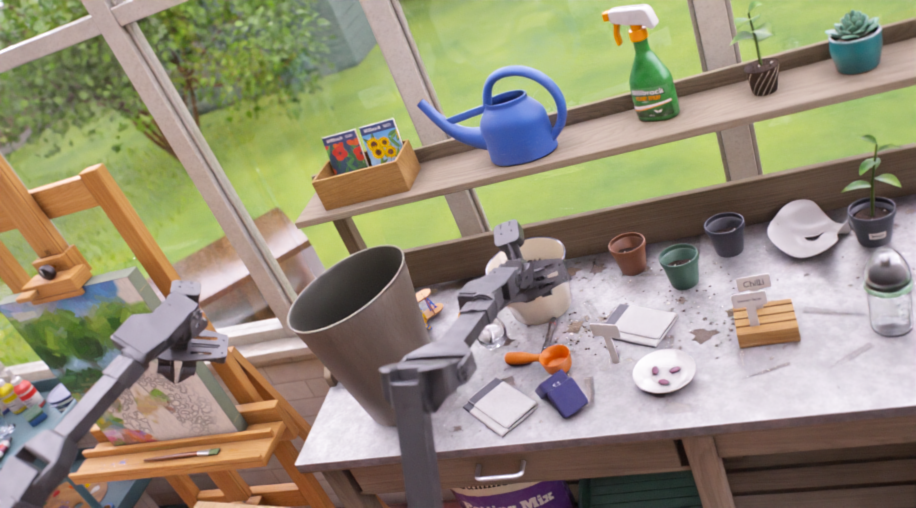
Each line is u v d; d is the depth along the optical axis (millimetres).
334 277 1529
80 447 2775
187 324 1138
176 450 1892
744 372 1297
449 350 1015
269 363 2299
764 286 1337
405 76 1691
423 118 1741
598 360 1455
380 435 1504
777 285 1447
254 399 1872
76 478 1945
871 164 1357
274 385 2353
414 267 1889
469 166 1606
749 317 1326
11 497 949
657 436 1270
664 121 1449
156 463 1876
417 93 1708
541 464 1424
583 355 1483
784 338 1313
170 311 1118
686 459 1367
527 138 1485
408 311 1434
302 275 3914
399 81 1701
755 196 1593
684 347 1400
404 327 1424
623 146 1430
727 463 1972
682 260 1553
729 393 1271
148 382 1794
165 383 1783
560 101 1454
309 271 3923
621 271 1657
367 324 1362
